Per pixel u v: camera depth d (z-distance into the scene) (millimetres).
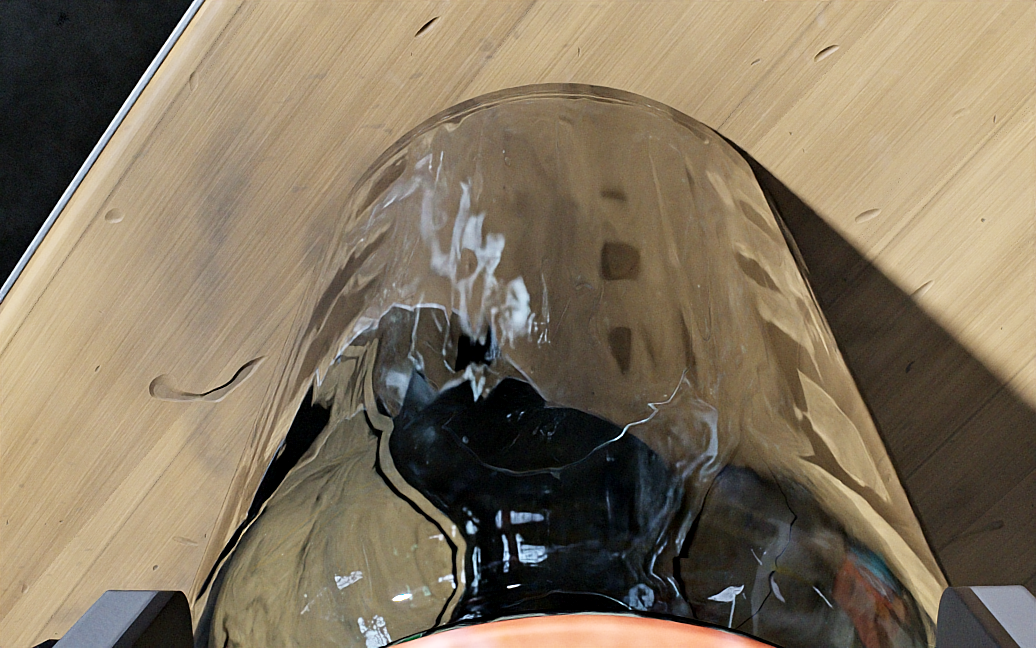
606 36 243
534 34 243
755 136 251
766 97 248
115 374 274
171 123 251
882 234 259
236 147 253
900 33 242
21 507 289
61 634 304
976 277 263
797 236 260
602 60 245
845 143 251
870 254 261
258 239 261
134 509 288
